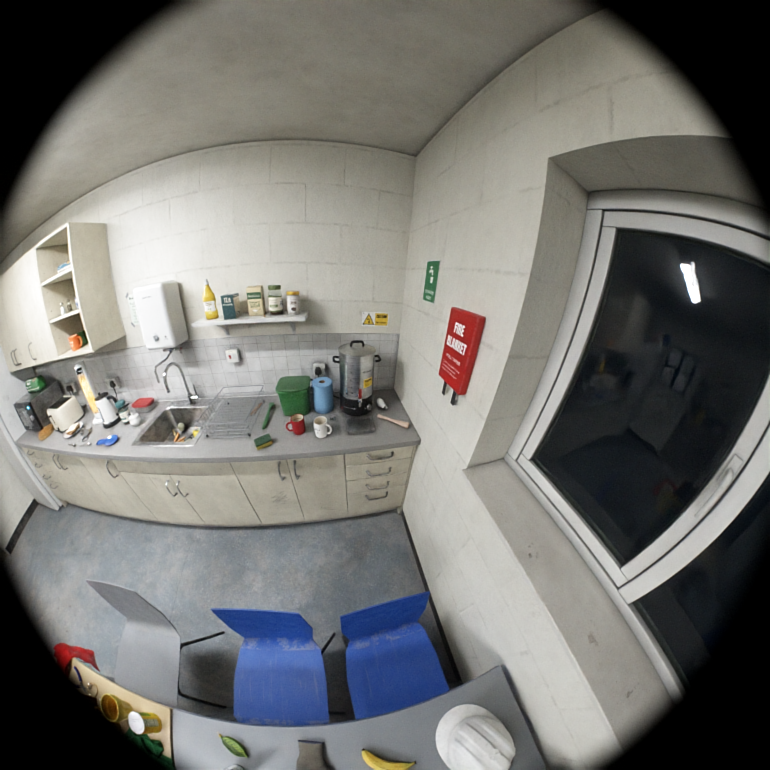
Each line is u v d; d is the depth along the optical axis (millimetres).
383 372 1637
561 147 269
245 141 711
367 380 1251
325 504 1363
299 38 216
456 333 749
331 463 1183
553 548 479
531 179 377
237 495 1134
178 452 889
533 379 643
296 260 1129
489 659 505
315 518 1423
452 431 880
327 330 1383
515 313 520
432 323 1013
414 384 1291
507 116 364
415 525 1351
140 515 1020
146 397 1182
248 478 1088
